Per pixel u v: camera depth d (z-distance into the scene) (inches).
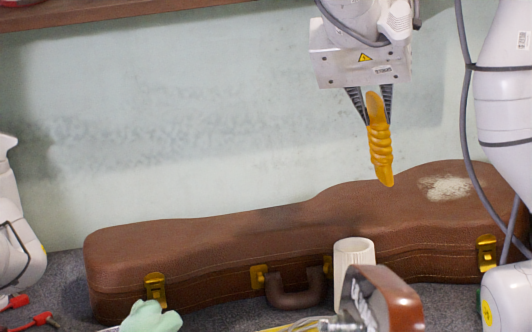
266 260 86.79
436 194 88.66
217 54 92.66
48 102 92.13
